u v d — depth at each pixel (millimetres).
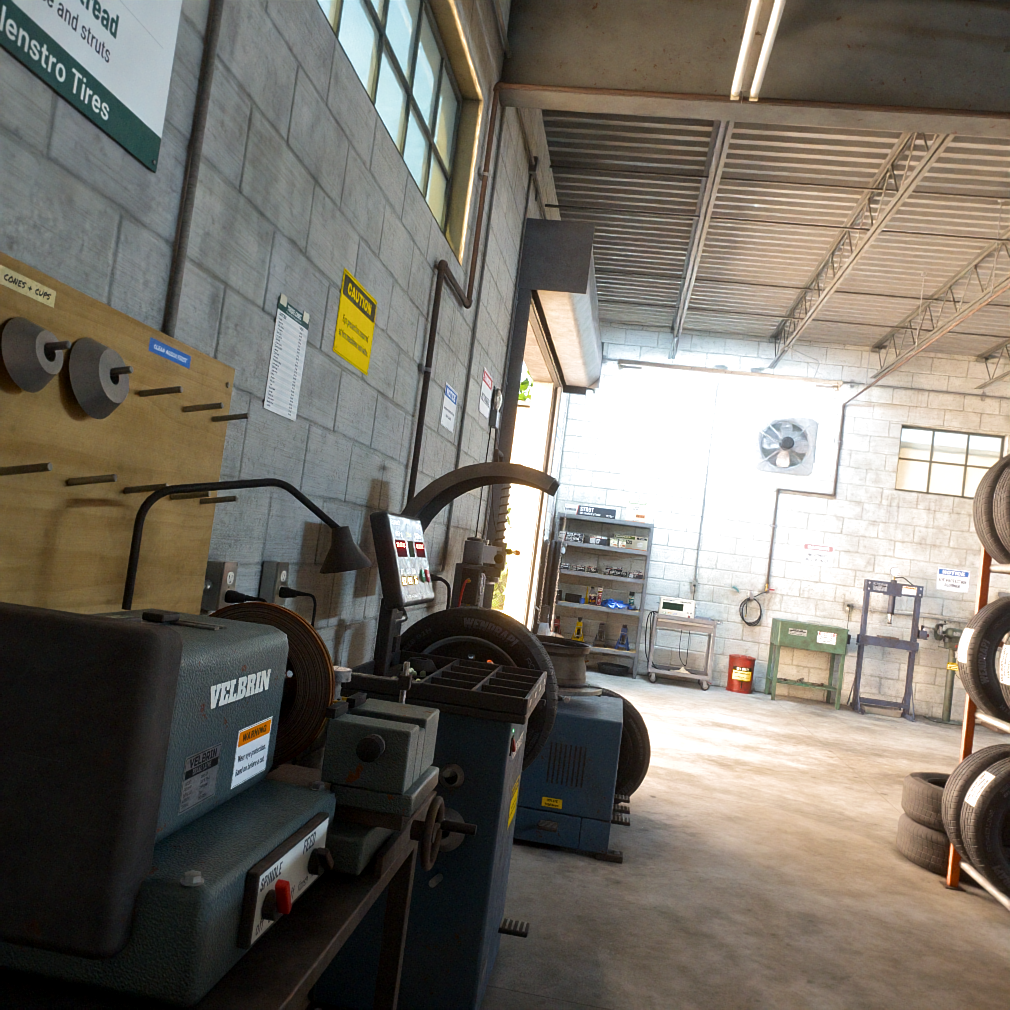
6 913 944
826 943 3378
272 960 1098
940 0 4354
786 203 7153
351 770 1404
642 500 11081
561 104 4596
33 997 952
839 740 8030
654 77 4509
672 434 11085
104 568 1521
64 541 1404
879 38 4380
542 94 4521
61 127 1358
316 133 2323
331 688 1499
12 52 1230
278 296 2214
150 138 1579
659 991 2822
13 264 1219
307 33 2194
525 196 5880
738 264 8685
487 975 2608
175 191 1694
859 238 7661
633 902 3539
